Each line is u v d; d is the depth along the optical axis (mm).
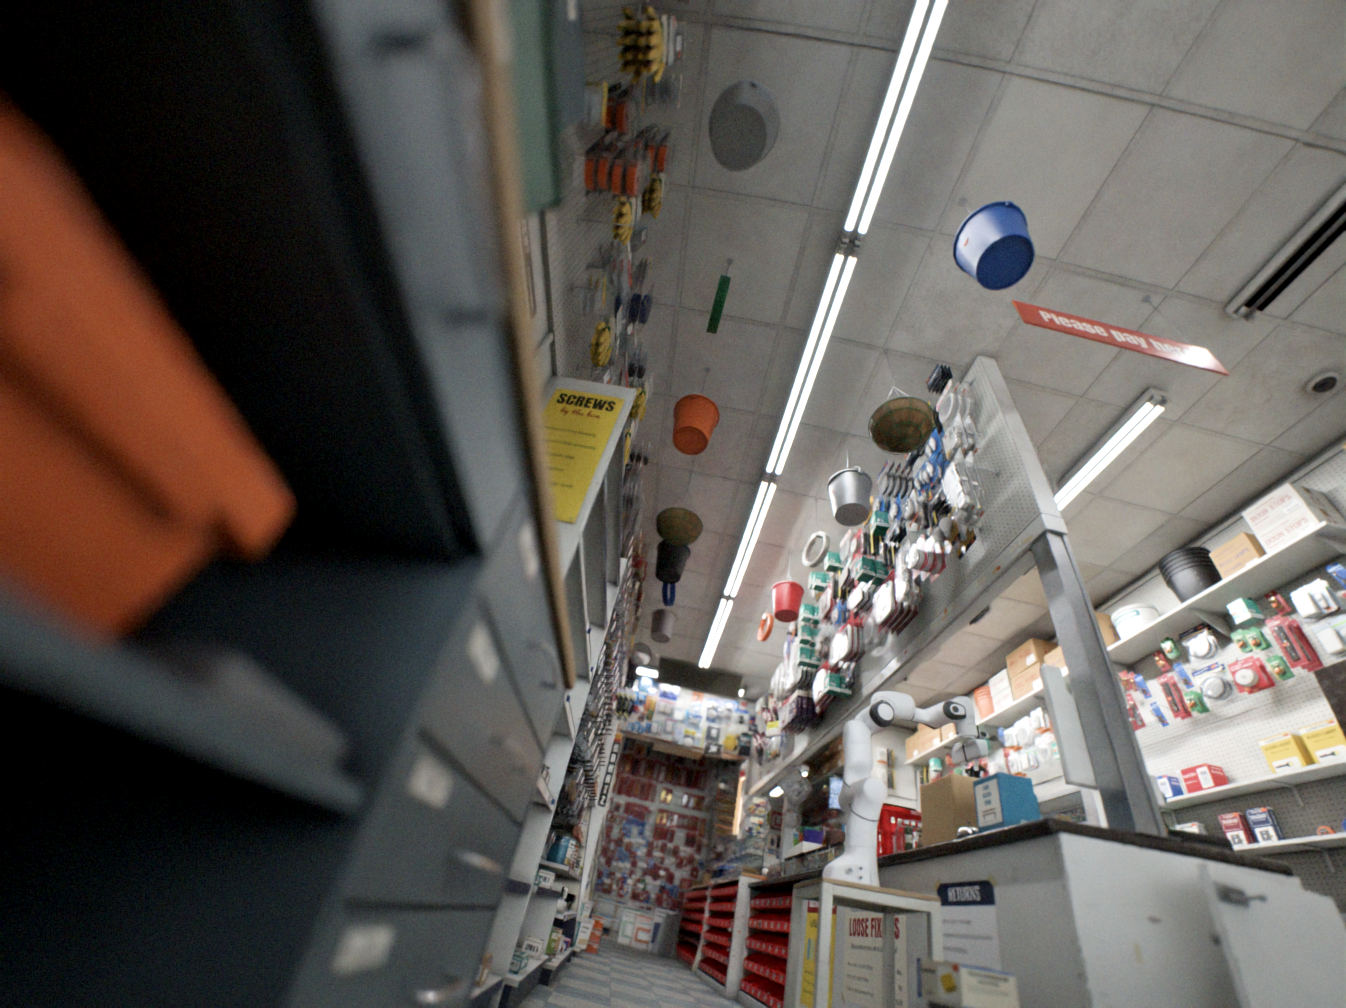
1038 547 1776
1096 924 1013
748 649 5560
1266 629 2458
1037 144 1731
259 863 341
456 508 466
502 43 283
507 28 361
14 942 297
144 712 185
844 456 3220
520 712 764
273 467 437
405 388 357
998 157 1797
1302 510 2210
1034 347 2353
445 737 492
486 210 281
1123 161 1694
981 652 4630
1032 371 2452
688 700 6586
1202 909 1032
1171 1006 923
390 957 445
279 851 347
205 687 243
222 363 341
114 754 374
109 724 314
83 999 284
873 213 2075
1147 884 1062
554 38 420
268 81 193
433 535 473
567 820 2777
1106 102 1581
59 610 183
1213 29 1368
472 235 335
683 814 7809
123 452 183
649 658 5618
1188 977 953
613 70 1571
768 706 5481
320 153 233
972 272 1626
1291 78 1398
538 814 1912
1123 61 1486
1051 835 1154
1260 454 2441
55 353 153
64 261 148
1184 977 953
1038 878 1158
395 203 252
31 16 184
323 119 220
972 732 1945
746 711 6313
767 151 1637
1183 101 1519
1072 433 2662
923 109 1740
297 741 317
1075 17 1438
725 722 6272
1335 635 2044
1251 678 2378
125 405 179
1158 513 2918
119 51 191
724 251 2365
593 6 1286
